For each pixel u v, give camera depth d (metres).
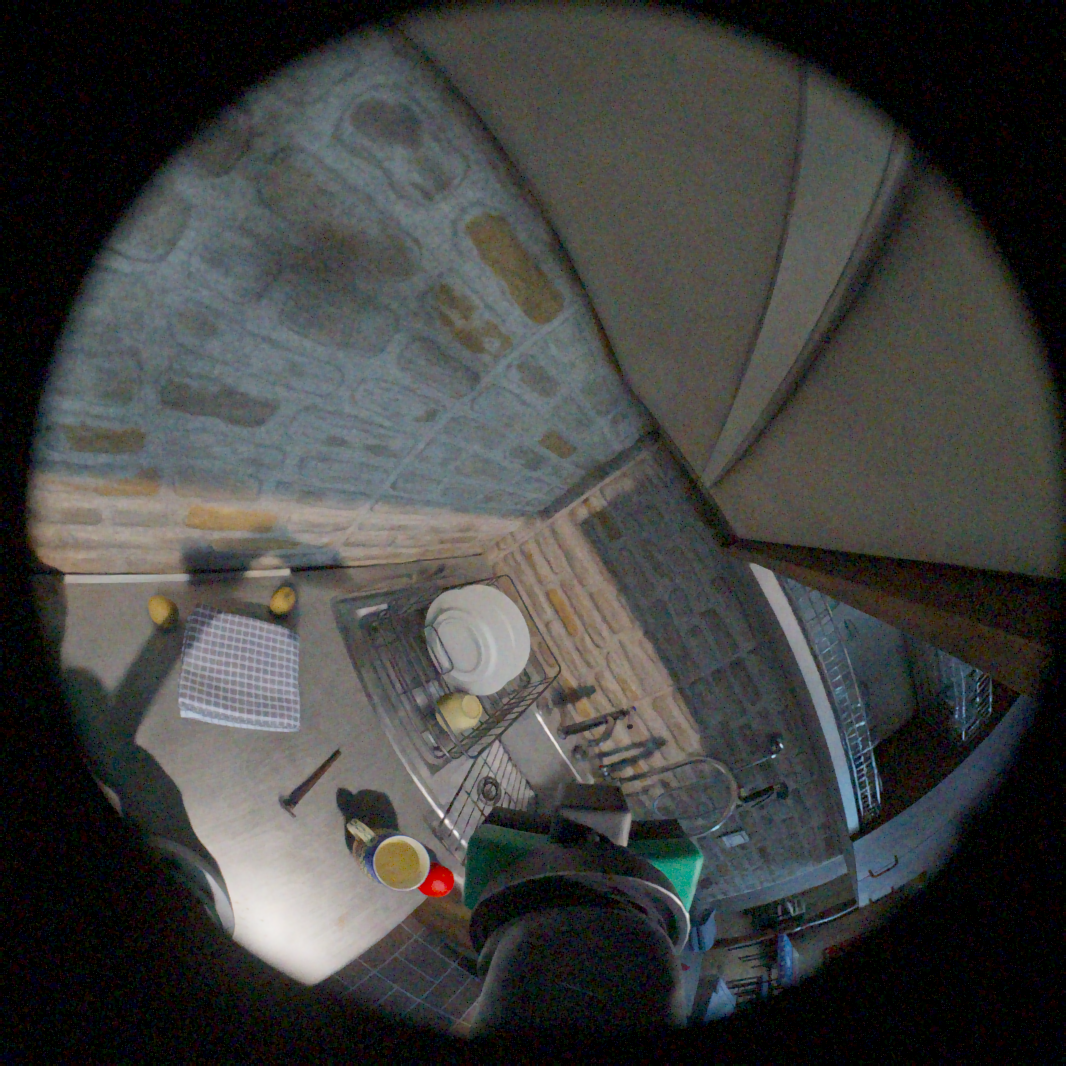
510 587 0.927
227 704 0.174
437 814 0.339
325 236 0.107
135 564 0.141
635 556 0.786
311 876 0.121
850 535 0.103
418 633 0.564
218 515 0.221
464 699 0.480
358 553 0.515
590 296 0.269
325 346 0.183
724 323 0.109
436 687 0.538
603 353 0.394
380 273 0.157
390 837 0.208
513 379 0.353
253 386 0.162
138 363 0.059
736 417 0.144
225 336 0.110
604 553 0.817
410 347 0.236
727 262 0.074
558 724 0.742
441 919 0.313
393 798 0.309
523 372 0.349
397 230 0.134
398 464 0.382
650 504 0.776
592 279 0.220
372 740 0.357
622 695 0.775
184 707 0.129
